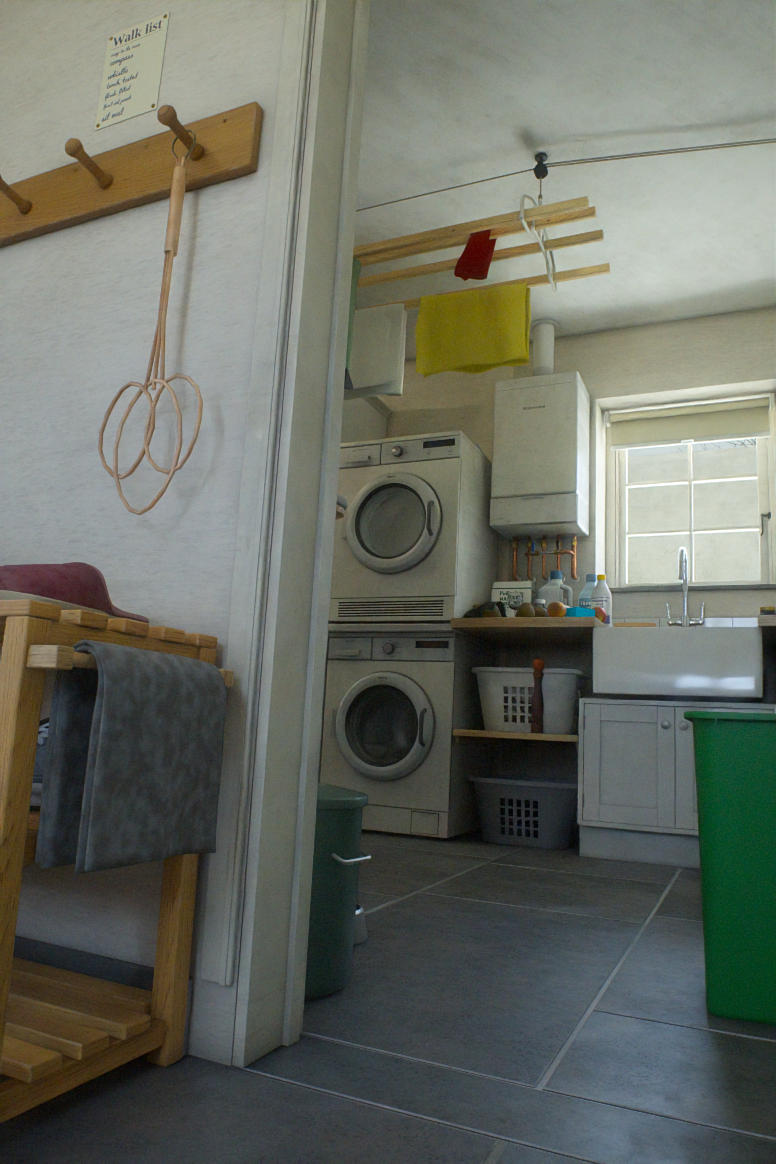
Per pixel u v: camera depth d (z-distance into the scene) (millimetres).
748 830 1326
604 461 4016
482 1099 972
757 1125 931
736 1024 1272
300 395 1197
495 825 3251
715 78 2358
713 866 1339
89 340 1384
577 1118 933
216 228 1306
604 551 3947
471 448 3607
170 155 1352
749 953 1298
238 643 1127
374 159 2794
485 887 2321
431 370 2989
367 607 3523
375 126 2636
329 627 3558
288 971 1120
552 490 3569
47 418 1392
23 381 1437
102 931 1151
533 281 2864
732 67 2314
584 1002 1352
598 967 1563
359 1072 1032
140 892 1135
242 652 1121
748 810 1330
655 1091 1015
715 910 1328
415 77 2423
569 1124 918
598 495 3835
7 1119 802
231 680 1092
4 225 1510
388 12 2199
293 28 1301
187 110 1388
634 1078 1052
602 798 2976
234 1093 954
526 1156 842
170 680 941
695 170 2755
